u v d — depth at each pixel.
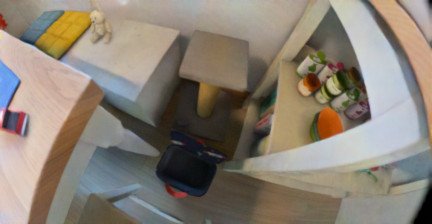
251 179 0.740
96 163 0.787
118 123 0.283
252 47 0.602
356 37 0.124
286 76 0.451
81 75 0.162
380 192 0.189
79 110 0.154
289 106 0.403
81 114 0.159
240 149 0.672
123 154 0.818
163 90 0.744
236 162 0.569
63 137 0.137
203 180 0.748
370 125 0.081
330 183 0.282
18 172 0.102
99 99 0.184
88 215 0.309
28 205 0.085
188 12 0.584
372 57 0.092
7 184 0.090
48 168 0.118
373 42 0.088
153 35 0.623
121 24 0.673
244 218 0.638
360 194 0.361
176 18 0.638
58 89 0.154
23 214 0.077
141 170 0.779
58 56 0.569
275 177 0.598
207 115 0.859
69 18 0.698
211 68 0.428
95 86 0.170
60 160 0.136
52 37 0.627
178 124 0.852
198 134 0.840
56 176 0.131
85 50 0.606
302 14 0.368
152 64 0.551
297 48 0.414
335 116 0.315
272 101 0.597
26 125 0.131
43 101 0.147
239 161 0.538
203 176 0.758
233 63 0.436
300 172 0.200
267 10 0.429
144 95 0.563
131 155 0.816
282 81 0.442
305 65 0.405
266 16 0.450
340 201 0.564
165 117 0.919
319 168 0.146
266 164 0.318
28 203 0.087
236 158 0.654
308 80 0.368
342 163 0.107
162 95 0.756
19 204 0.082
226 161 0.795
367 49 0.101
